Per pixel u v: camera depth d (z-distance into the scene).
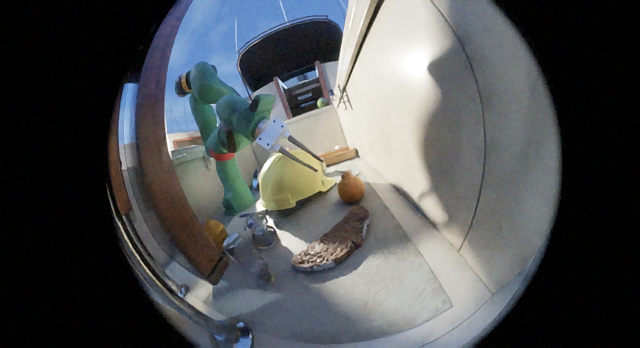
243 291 0.113
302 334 0.056
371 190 0.345
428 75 0.093
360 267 0.145
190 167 0.413
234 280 0.133
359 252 0.172
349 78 0.374
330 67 1.511
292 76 2.238
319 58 1.914
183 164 0.366
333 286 0.125
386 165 0.336
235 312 0.067
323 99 1.095
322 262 0.158
